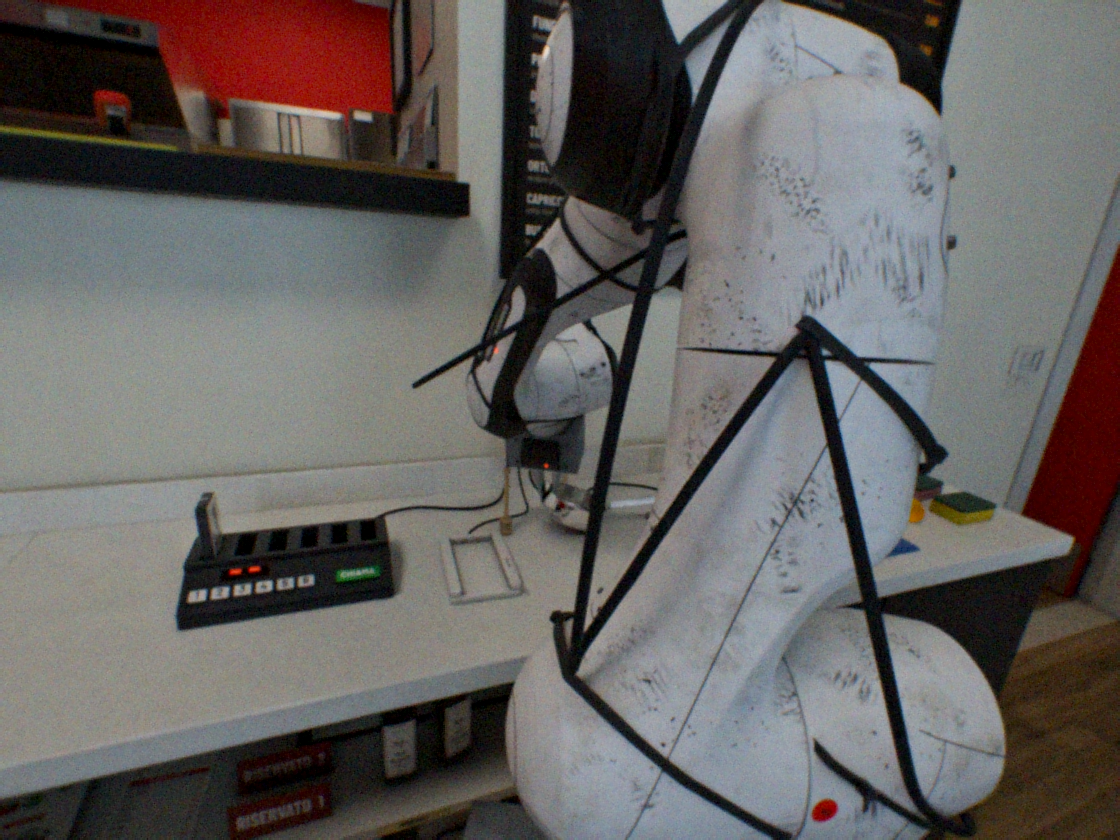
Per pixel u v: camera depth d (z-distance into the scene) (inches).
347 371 35.23
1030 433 64.95
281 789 28.38
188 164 25.95
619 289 18.35
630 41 9.44
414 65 48.98
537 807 9.62
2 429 29.77
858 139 7.71
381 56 155.99
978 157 48.64
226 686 21.43
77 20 86.35
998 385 60.15
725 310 8.70
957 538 37.68
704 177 9.52
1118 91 52.33
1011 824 56.43
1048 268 56.90
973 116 46.97
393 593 27.32
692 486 8.28
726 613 8.94
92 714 19.83
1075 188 54.49
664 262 17.56
